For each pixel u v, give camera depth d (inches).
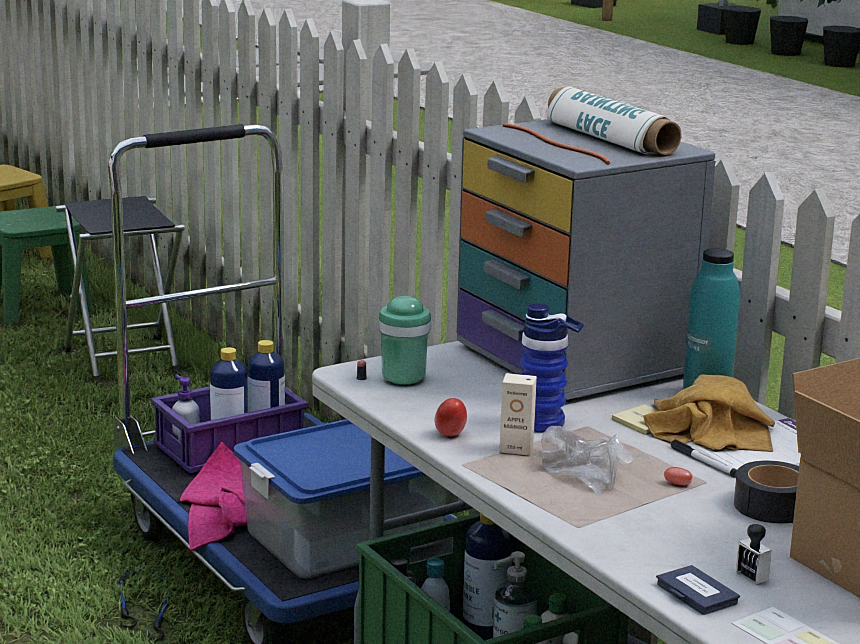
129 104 207.12
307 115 167.44
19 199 248.91
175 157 197.50
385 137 154.96
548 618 112.96
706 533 93.48
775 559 90.75
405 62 149.84
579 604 114.05
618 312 110.48
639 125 109.48
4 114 251.14
